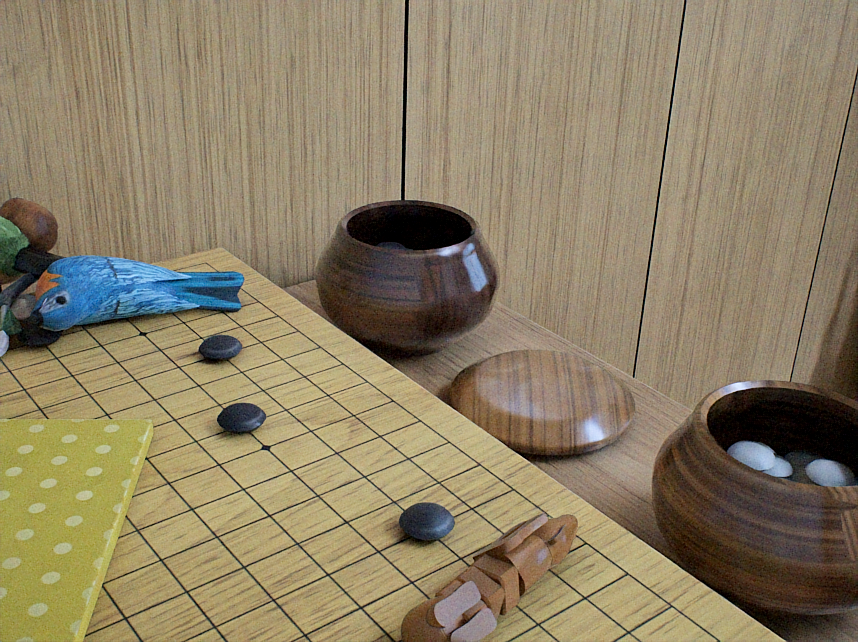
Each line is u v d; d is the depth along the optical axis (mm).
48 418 499
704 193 1095
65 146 658
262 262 784
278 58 727
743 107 1080
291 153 763
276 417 507
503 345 712
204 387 529
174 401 517
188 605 390
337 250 674
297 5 720
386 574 409
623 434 618
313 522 436
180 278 599
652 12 941
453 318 661
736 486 454
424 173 849
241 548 420
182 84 690
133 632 377
